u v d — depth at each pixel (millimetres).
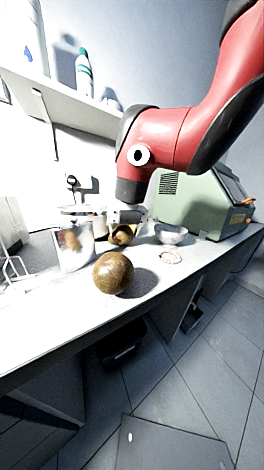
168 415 436
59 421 247
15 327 117
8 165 391
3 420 128
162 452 354
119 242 327
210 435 393
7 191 416
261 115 918
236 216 437
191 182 477
